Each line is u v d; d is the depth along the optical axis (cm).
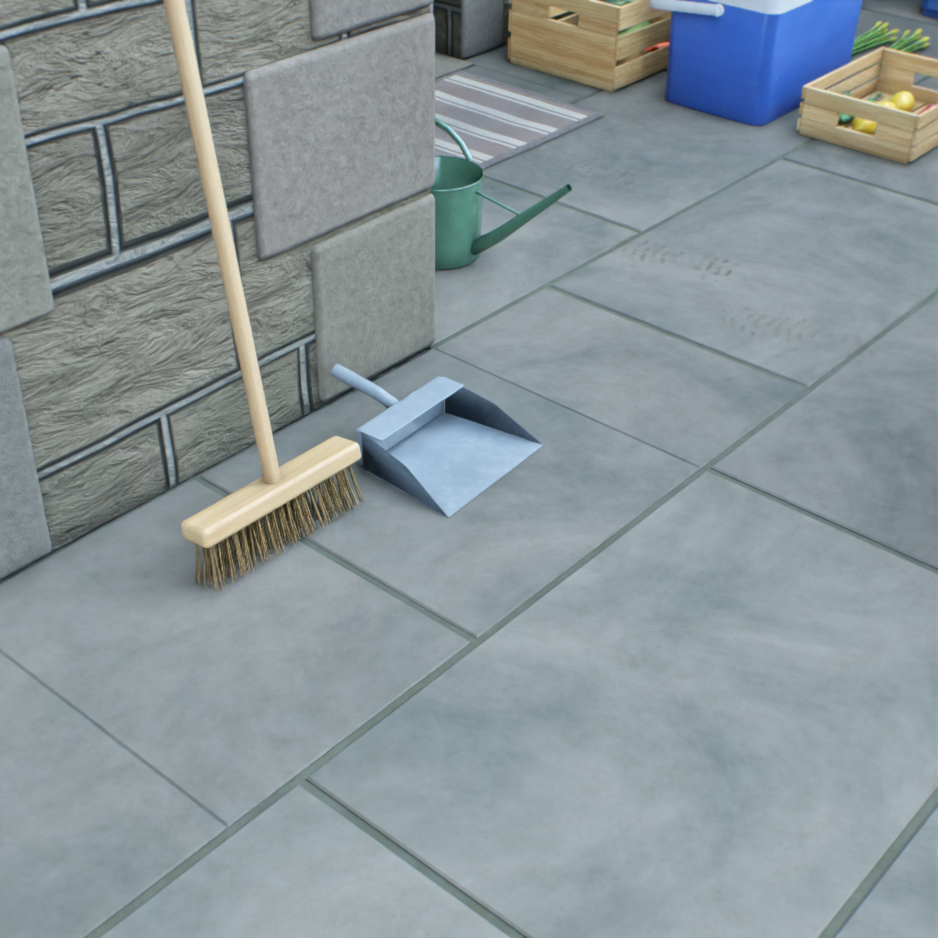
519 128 340.5
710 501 214.1
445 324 259.6
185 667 182.0
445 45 384.1
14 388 184.4
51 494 197.4
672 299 269.1
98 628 188.1
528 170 320.6
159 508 210.8
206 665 182.4
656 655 185.2
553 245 288.1
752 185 315.1
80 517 203.3
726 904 152.4
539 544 204.8
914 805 164.5
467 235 275.8
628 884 154.3
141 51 180.6
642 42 364.0
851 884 154.9
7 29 165.1
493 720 174.8
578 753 170.4
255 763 168.3
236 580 196.9
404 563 200.6
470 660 183.8
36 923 149.1
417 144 227.2
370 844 158.4
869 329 260.3
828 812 163.3
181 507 211.0
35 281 180.5
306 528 207.1
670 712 176.4
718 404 237.7
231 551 196.6
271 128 201.5
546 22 368.0
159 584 195.9
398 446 225.3
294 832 159.7
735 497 215.1
